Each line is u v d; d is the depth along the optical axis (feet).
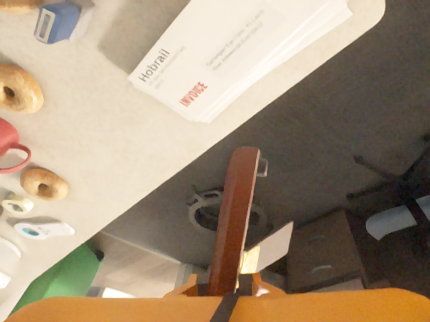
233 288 0.512
